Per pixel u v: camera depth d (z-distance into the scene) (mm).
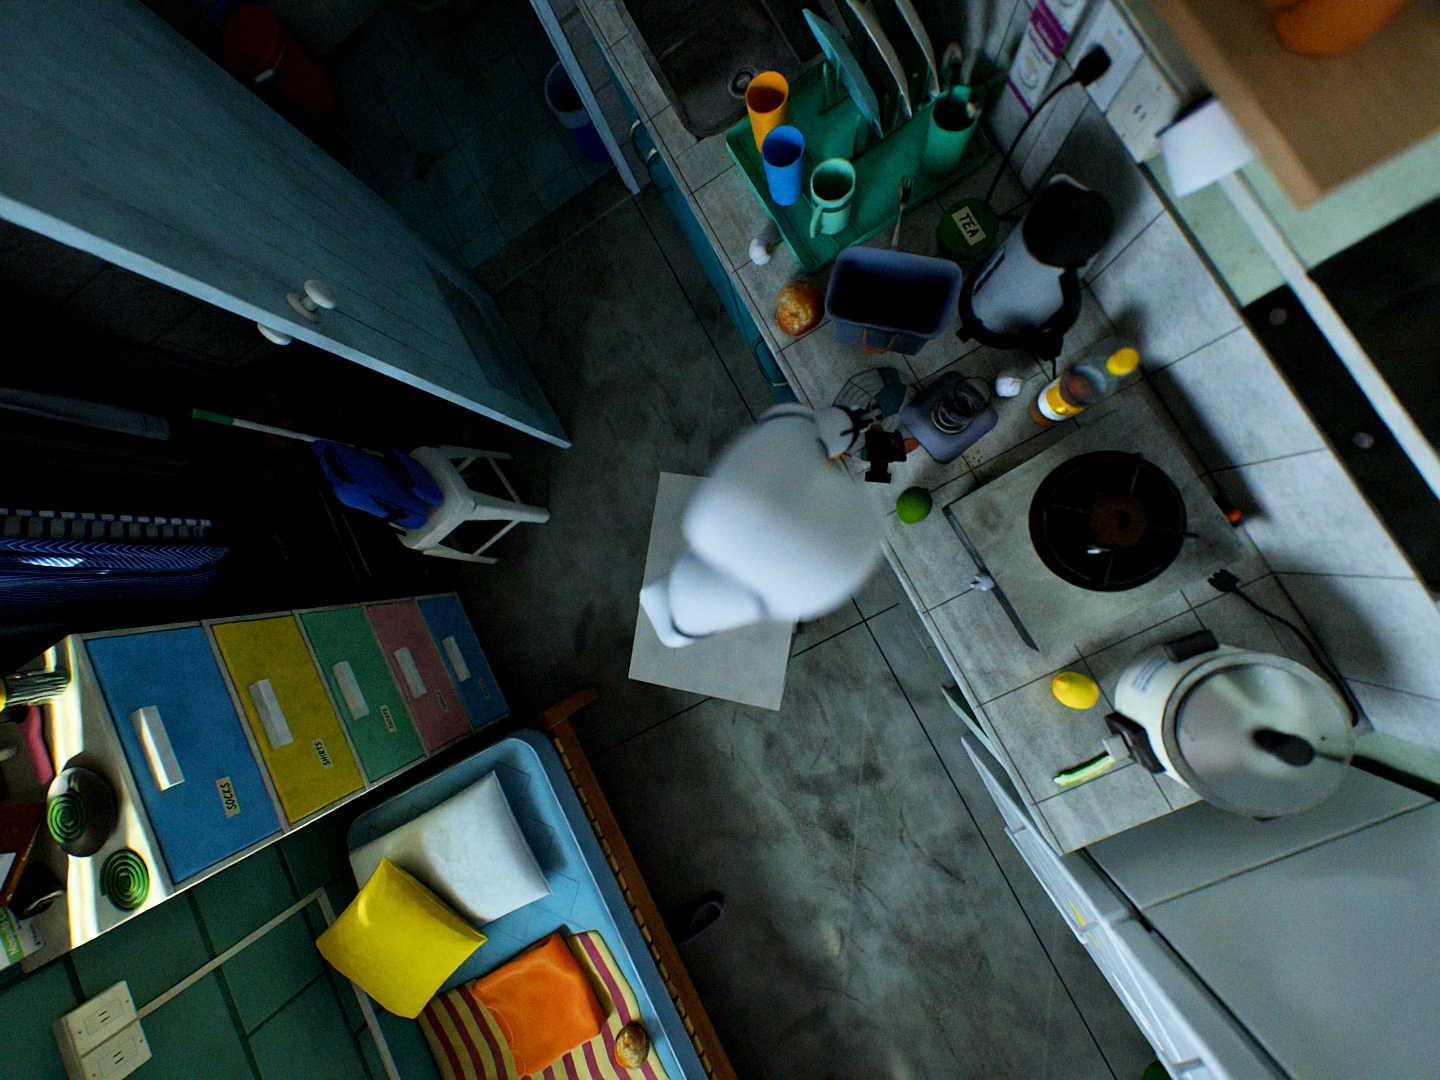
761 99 903
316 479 1184
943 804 1648
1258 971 638
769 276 975
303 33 2061
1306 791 664
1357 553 672
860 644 1705
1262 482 750
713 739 1792
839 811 1708
